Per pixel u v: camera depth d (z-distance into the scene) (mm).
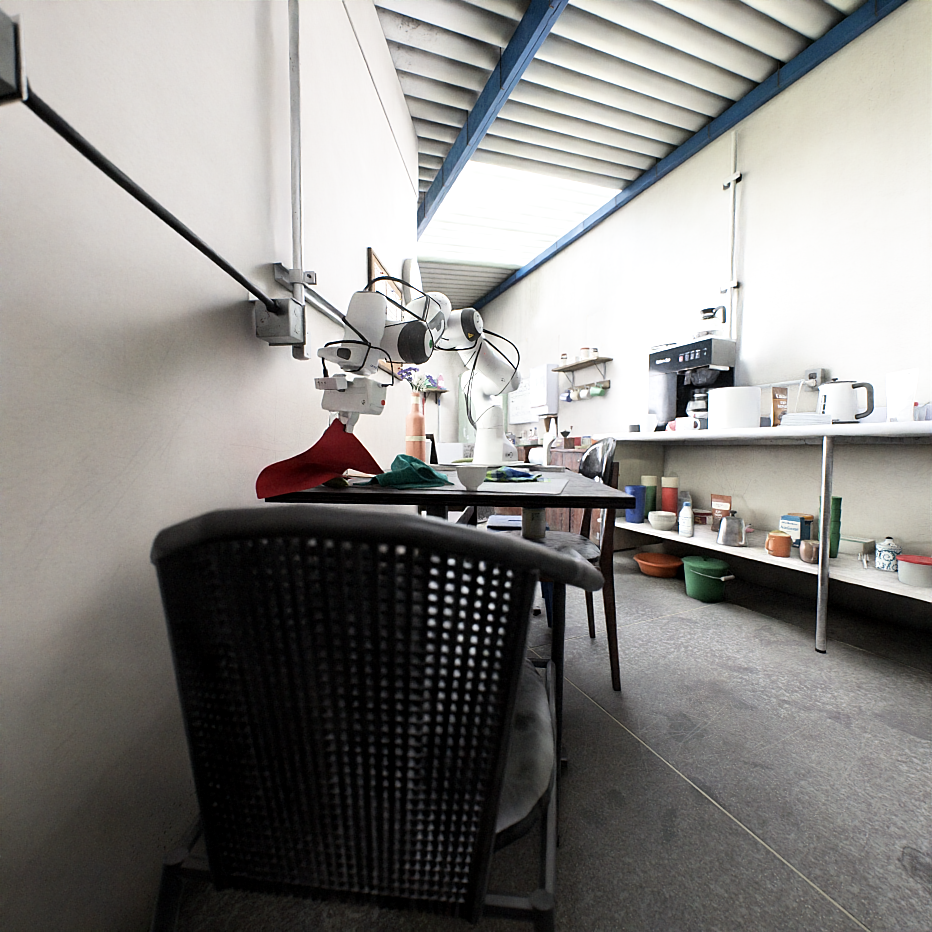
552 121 2383
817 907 699
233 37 821
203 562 325
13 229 460
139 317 617
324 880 365
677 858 783
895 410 1557
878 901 709
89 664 546
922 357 1726
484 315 5535
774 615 1913
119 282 585
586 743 1086
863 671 1435
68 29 516
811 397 2094
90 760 548
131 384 604
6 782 457
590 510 1649
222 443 796
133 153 606
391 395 1915
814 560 1644
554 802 472
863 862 775
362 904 365
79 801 534
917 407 1670
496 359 1484
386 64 1787
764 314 2293
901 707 1237
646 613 1935
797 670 1442
